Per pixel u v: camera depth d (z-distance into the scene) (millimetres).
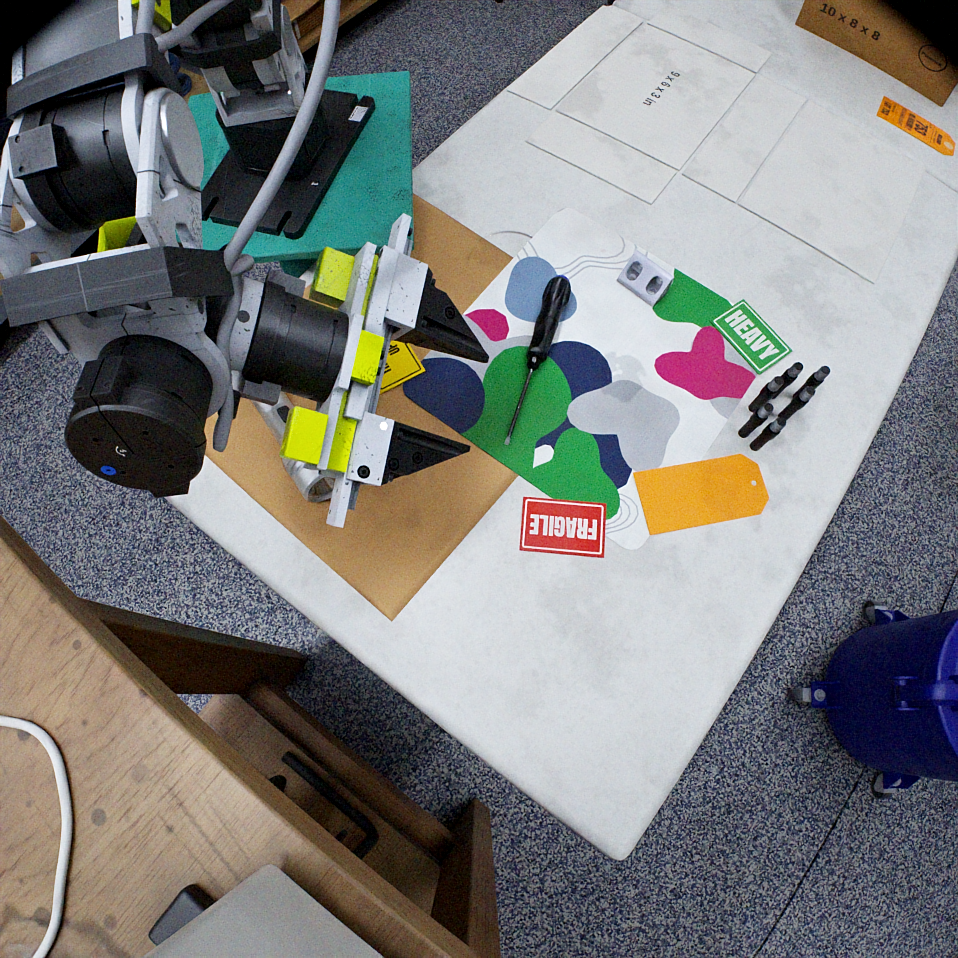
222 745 369
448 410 539
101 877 322
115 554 1262
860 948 1026
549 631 484
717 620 486
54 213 227
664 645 480
